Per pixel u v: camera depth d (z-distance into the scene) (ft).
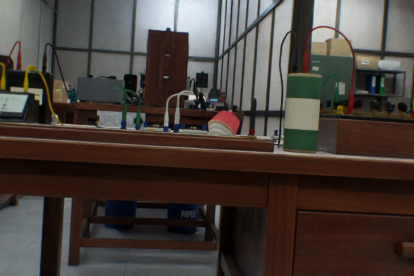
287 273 3.135
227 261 5.016
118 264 9.179
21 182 3.007
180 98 9.094
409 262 3.203
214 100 11.553
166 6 38.347
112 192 3.052
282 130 16.317
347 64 27.503
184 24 38.500
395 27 29.383
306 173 3.040
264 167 3.018
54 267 5.276
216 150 3.009
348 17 29.141
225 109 9.414
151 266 9.188
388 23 29.342
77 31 37.882
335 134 3.337
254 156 3.011
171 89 9.032
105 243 9.020
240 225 4.916
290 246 3.131
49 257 5.268
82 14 37.870
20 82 4.228
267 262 3.123
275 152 3.144
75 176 3.031
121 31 38.141
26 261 9.008
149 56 8.997
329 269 3.163
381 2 29.266
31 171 3.010
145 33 38.289
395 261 3.195
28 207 13.618
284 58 16.678
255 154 3.011
